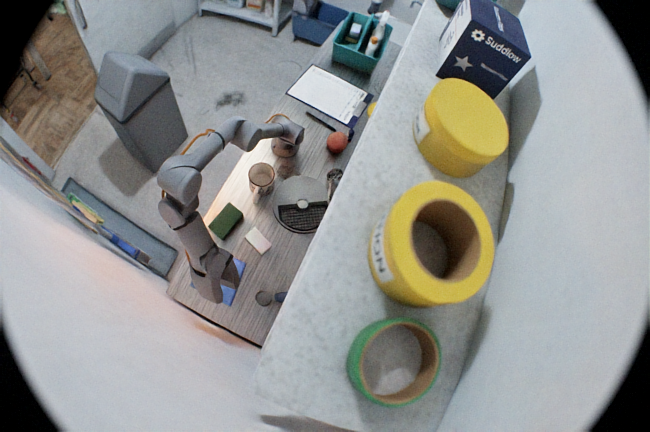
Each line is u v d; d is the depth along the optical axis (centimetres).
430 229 32.1
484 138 30.3
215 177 193.8
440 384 26.7
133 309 42.4
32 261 23.7
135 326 33.8
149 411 15.0
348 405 24.8
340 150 111.2
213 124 206.3
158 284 112.5
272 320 92.5
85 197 171.1
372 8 211.7
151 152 169.0
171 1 197.9
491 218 34.1
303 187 107.3
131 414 13.0
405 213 25.4
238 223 100.7
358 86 129.1
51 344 13.1
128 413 12.9
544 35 34.5
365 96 127.3
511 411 17.5
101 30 145.4
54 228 55.0
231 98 215.9
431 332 25.4
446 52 37.4
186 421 16.9
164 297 84.2
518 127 37.9
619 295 12.7
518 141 36.8
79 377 12.5
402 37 201.1
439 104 30.6
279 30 249.9
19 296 14.3
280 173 109.1
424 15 46.8
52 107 187.2
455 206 27.0
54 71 199.6
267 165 100.7
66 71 201.7
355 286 28.8
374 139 34.6
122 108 123.9
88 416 9.5
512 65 32.7
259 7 232.3
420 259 30.8
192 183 51.6
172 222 56.1
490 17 31.2
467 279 24.4
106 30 150.3
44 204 77.9
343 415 24.4
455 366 27.5
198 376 29.8
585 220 19.3
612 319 12.5
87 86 200.0
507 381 20.3
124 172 183.2
